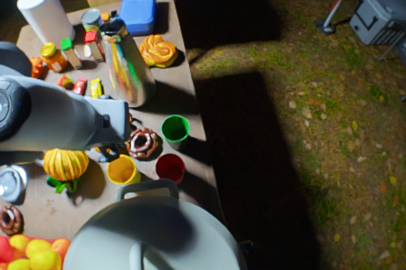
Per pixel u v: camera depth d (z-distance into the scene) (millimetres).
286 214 1415
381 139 1633
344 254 1294
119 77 599
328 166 1543
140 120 726
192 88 775
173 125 665
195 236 289
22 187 618
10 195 592
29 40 880
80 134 303
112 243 282
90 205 618
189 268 272
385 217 1382
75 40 869
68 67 812
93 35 719
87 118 310
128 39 525
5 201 606
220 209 623
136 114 734
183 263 274
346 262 1272
